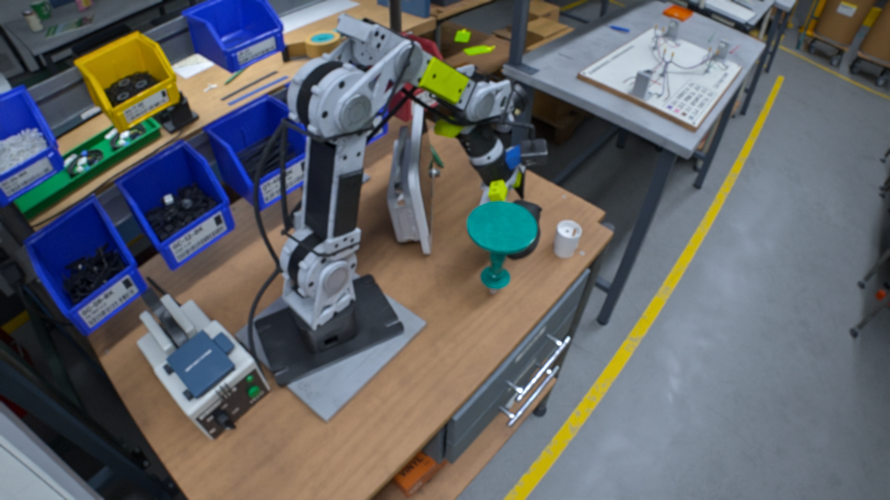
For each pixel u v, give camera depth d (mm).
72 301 645
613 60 1448
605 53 1522
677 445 1497
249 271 850
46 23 2227
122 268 670
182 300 800
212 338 644
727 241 2156
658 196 1351
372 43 491
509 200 993
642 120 1245
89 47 2632
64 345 1650
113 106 571
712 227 2216
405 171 858
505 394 924
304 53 1432
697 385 1651
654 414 1579
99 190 1022
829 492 1327
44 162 473
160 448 617
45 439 1378
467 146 772
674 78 1399
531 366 978
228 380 604
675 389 1643
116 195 699
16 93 493
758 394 1613
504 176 811
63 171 1062
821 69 3847
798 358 1713
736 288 1962
